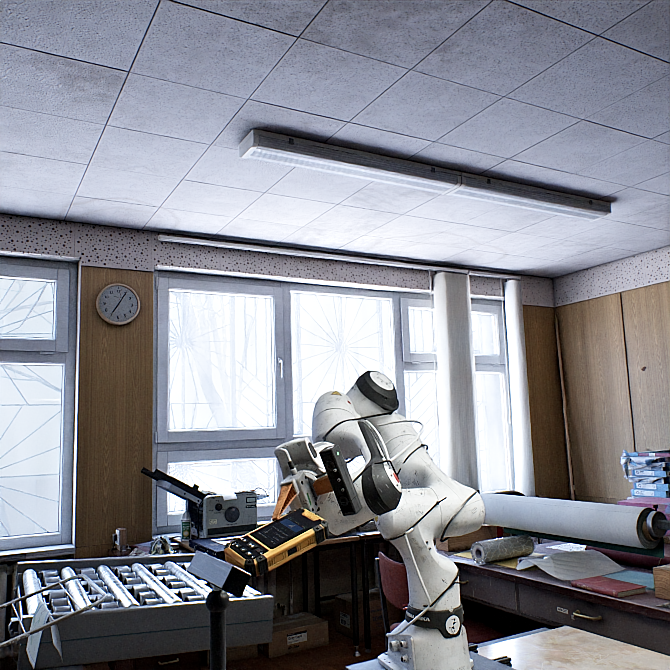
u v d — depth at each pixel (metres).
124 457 4.372
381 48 2.525
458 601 1.411
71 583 2.756
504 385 6.257
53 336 4.376
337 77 2.723
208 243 4.759
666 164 3.758
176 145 3.303
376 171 3.506
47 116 2.966
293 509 1.154
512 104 2.999
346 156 3.389
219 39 2.432
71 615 1.842
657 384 5.541
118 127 3.094
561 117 3.142
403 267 5.694
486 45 2.528
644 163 3.733
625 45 2.561
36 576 2.926
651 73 2.771
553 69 2.714
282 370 5.069
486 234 5.004
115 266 4.504
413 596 1.415
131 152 3.366
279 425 5.050
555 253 5.628
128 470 4.373
